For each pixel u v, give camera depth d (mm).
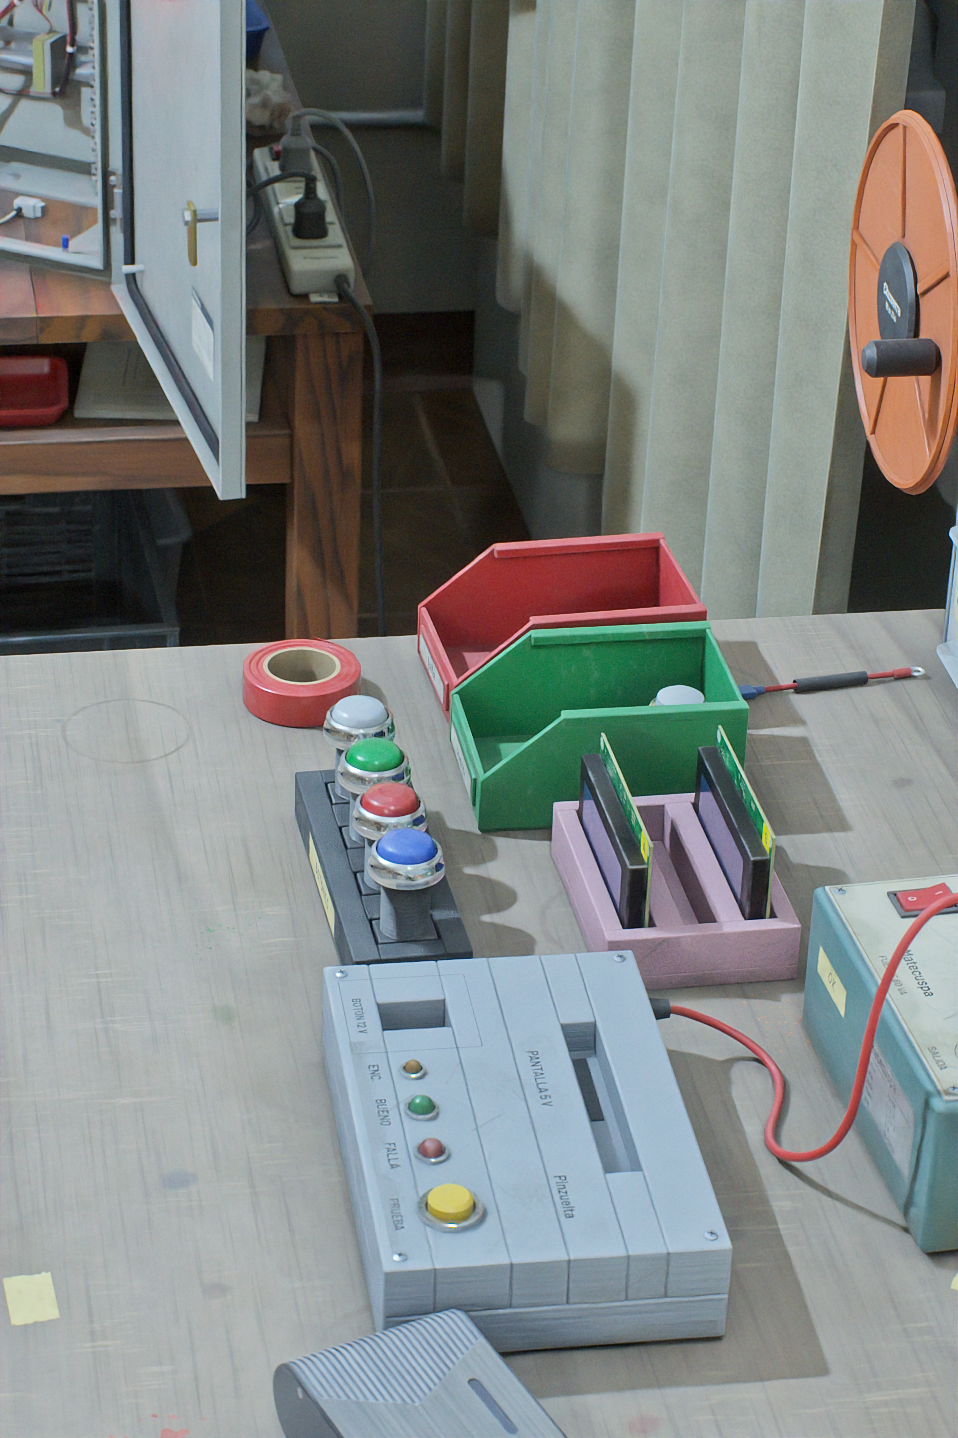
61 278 2834
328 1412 1226
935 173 1838
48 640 3002
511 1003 1433
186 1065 1466
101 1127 1427
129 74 2702
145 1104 1442
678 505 2551
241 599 3650
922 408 1891
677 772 1635
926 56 2307
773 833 1513
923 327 1884
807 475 2184
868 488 2476
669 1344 1321
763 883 1521
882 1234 1383
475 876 1602
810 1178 1413
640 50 2512
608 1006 1433
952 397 1838
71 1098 1443
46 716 1716
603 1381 1301
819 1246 1375
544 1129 1359
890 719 1742
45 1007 1500
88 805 1645
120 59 2699
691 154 2426
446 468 3939
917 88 2252
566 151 2845
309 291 2817
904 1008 1387
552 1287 1296
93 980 1519
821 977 1461
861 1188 1409
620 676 1701
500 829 1636
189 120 2515
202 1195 1390
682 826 1593
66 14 2932
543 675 1693
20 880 1586
